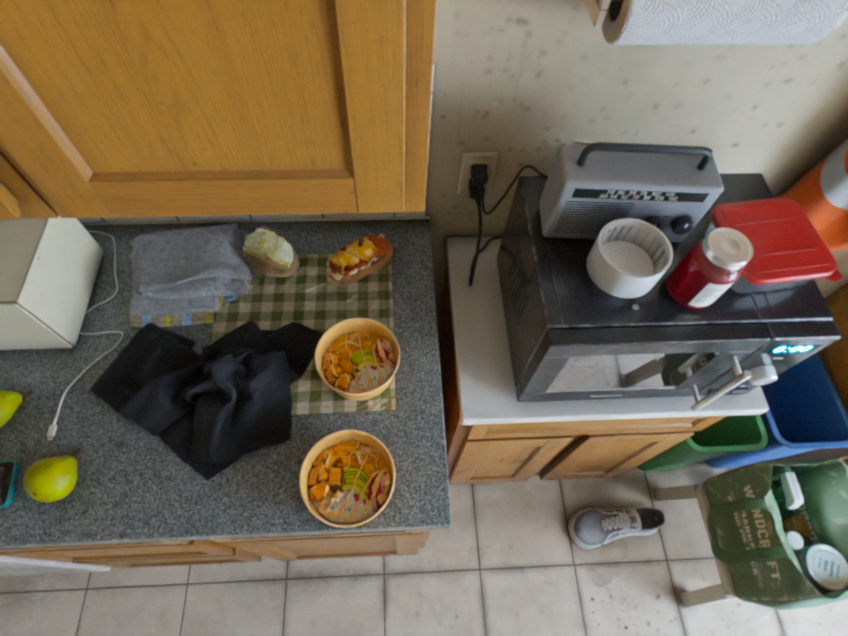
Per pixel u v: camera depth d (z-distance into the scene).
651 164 0.761
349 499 0.802
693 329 0.785
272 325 0.986
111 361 0.942
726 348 0.803
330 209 0.614
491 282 1.137
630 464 1.482
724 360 0.846
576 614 1.576
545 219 0.834
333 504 0.798
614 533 1.619
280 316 0.995
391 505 0.835
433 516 0.828
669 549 1.672
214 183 0.567
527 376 0.904
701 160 0.747
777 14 0.636
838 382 1.503
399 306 1.015
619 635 1.553
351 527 0.817
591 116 0.911
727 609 1.594
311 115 0.502
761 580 1.337
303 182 0.572
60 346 0.933
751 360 0.852
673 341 0.775
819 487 1.331
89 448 0.865
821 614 1.594
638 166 0.758
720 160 1.021
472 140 0.947
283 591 1.585
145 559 1.262
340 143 0.535
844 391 1.484
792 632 1.569
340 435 0.839
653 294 0.812
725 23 0.642
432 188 1.054
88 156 0.535
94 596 1.565
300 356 0.951
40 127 0.491
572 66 0.822
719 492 1.490
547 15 0.748
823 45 0.810
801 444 1.400
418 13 0.433
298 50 0.443
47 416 0.890
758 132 0.962
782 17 0.639
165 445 0.871
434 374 0.947
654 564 1.650
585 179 0.743
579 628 1.559
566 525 1.700
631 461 1.447
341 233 1.097
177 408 0.880
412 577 1.613
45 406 0.898
